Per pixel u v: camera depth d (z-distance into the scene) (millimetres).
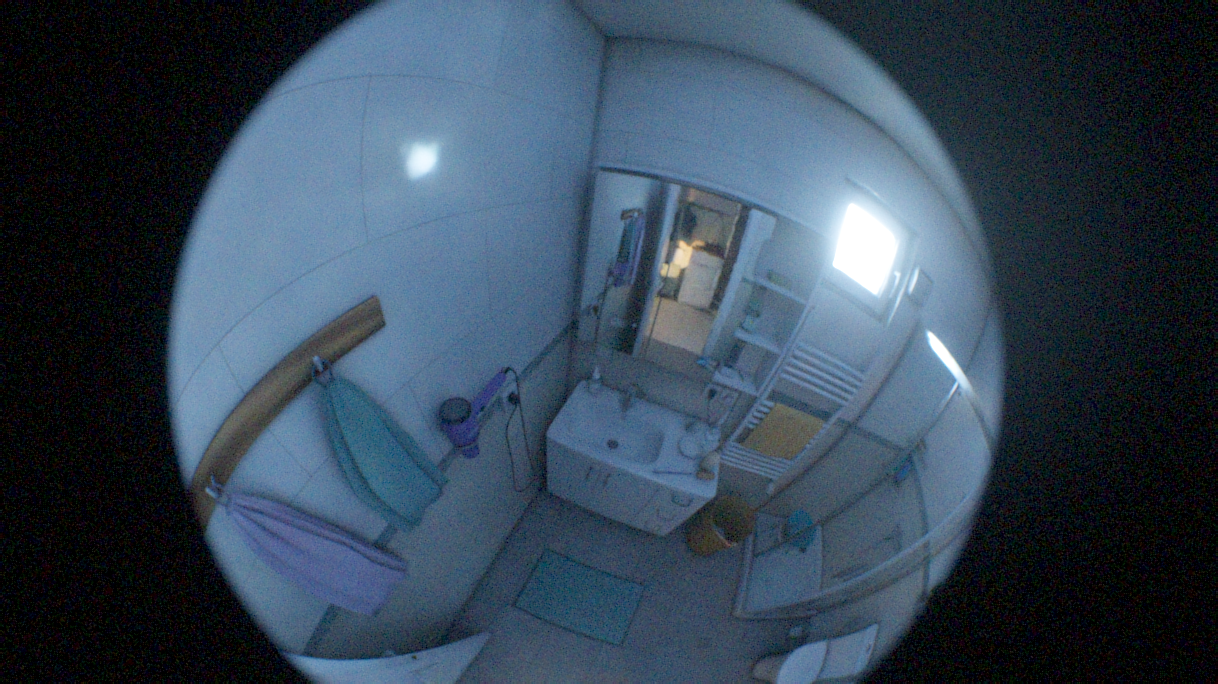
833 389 840
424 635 629
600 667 813
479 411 639
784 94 366
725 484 1584
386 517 405
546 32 275
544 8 188
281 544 125
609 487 1284
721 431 1346
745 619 986
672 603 1175
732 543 1168
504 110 387
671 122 644
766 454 1159
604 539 1545
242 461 110
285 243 151
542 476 1790
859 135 279
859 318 696
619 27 356
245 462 116
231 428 93
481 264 583
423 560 633
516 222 638
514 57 288
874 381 763
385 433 375
